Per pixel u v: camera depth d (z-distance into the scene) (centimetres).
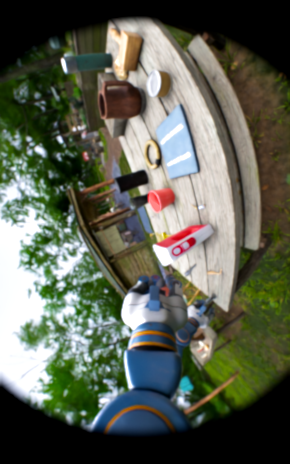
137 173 56.9
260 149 42.4
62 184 1978.1
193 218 40.3
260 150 42.7
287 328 43.6
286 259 47.2
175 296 14.7
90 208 748.2
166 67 15.3
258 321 76.9
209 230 31.8
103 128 331.8
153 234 229.4
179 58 11.6
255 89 24.7
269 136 34.1
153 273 481.1
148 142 39.6
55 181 1562.3
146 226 254.8
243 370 102.8
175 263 79.5
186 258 59.5
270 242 51.9
